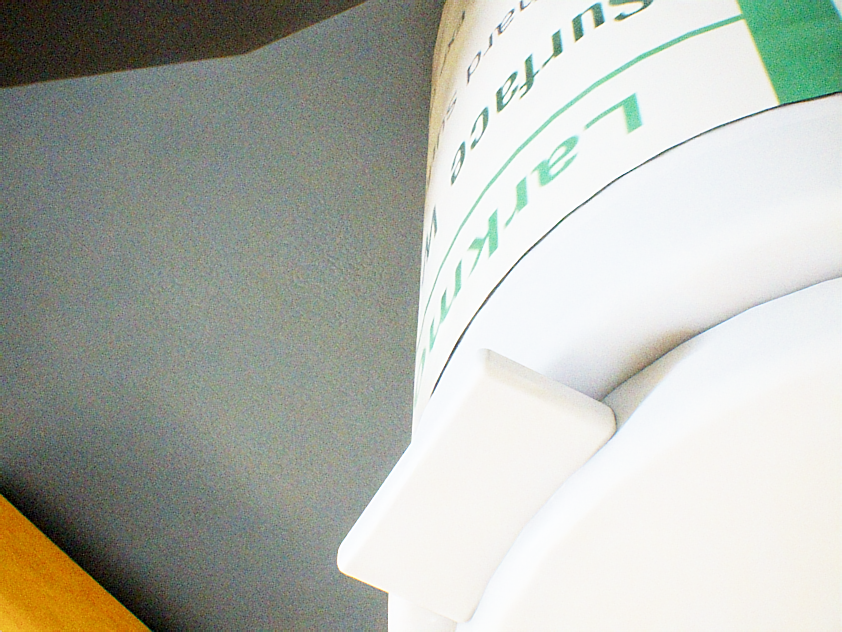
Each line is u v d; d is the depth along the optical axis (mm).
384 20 311
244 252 337
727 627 162
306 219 332
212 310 344
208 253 337
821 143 161
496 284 186
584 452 156
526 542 159
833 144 161
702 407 150
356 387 353
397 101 319
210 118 322
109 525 373
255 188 329
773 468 152
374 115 321
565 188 186
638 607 161
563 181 188
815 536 156
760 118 174
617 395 160
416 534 161
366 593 382
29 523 367
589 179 183
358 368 350
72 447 362
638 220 165
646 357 160
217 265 338
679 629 162
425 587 165
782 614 161
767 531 156
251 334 347
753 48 187
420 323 223
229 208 332
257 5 59
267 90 318
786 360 148
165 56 54
